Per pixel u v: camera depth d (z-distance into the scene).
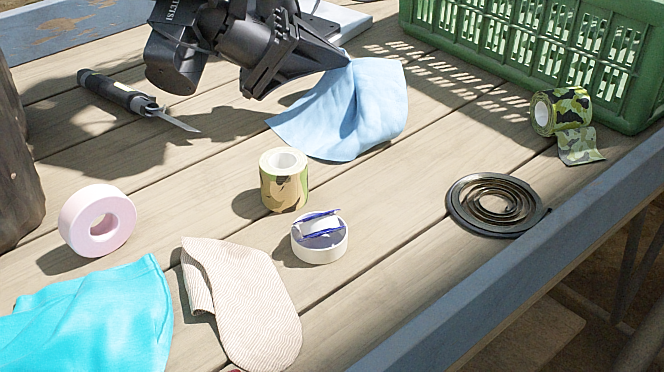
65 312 0.528
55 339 0.503
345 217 0.677
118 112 0.835
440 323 0.476
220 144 0.779
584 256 0.653
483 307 0.519
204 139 0.787
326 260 0.622
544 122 0.790
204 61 0.704
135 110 0.808
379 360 0.451
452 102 0.852
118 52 0.961
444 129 0.803
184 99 0.862
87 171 0.739
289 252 0.638
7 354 0.530
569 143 0.758
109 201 0.607
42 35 0.931
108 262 0.628
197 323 0.570
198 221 0.674
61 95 0.868
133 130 0.803
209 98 0.860
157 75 0.690
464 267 0.622
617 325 1.135
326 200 0.699
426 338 0.470
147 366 0.514
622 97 0.764
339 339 0.557
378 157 0.758
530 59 0.848
